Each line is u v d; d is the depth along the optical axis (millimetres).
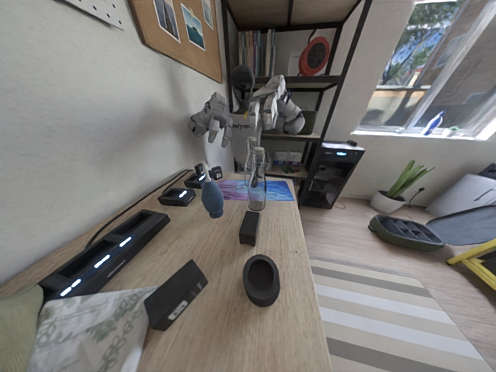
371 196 1725
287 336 152
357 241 1187
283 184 472
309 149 1523
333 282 890
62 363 127
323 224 1361
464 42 952
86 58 256
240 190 430
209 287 193
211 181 267
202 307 173
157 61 406
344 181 1284
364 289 857
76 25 238
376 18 884
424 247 1053
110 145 314
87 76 261
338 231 1284
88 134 274
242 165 803
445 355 621
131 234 241
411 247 1100
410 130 1315
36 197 219
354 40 692
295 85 1081
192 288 165
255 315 167
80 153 265
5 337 116
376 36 931
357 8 874
